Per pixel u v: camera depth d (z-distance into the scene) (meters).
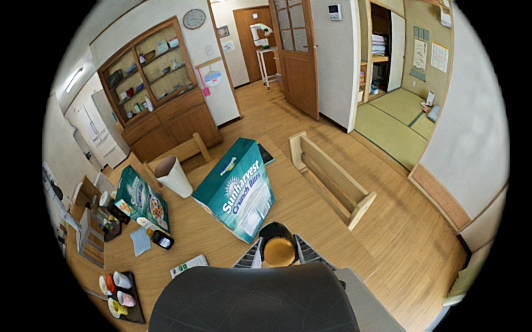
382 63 3.058
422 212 0.965
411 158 1.428
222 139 2.310
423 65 1.953
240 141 0.402
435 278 0.450
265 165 0.742
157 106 1.546
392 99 2.470
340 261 0.390
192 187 0.714
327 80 1.796
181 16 1.205
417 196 1.097
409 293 0.508
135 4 0.606
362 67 2.056
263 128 2.320
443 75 1.551
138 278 0.344
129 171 0.434
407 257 0.753
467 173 0.513
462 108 0.453
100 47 0.642
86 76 1.078
